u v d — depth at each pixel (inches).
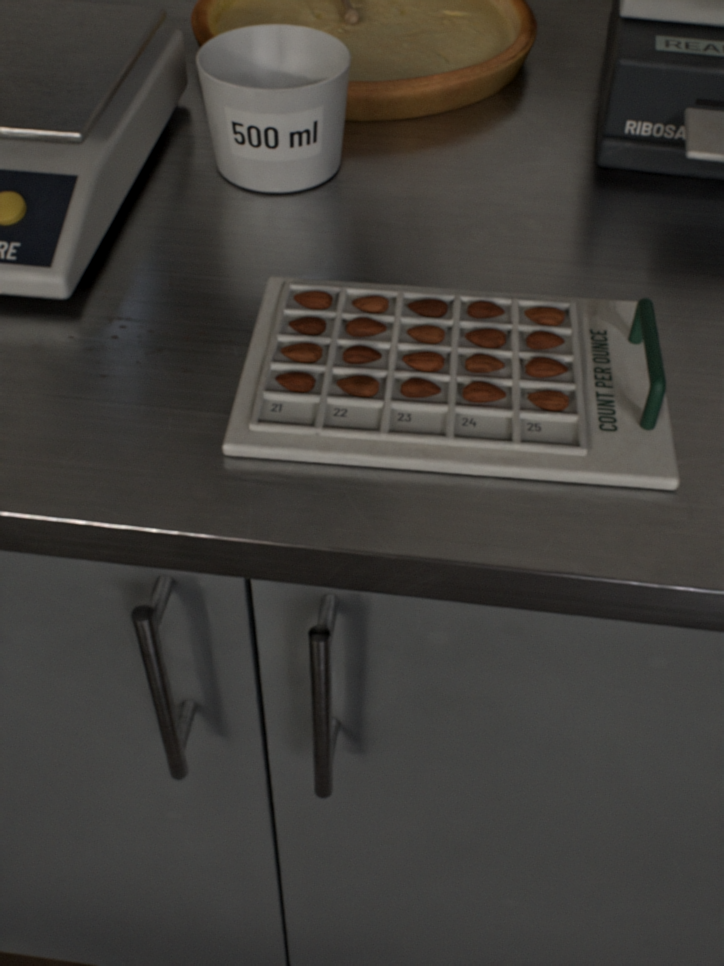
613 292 24.38
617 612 18.95
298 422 20.60
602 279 24.74
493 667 23.43
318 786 24.97
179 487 19.75
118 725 27.61
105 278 24.48
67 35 27.61
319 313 22.89
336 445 20.17
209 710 26.43
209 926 37.28
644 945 33.43
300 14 33.90
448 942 35.41
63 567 22.85
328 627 21.65
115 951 40.53
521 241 25.83
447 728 25.55
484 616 22.13
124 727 27.64
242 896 34.89
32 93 25.24
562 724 24.75
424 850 30.58
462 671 23.71
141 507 19.38
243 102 25.23
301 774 28.22
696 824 27.35
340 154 27.88
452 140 29.39
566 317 23.13
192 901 35.79
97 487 19.72
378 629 22.97
